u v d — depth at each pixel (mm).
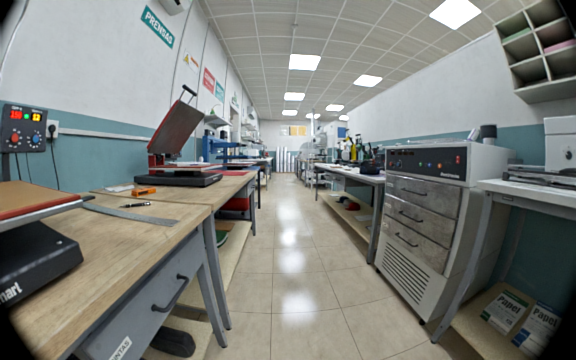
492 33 515
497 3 598
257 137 6894
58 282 86
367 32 2226
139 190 652
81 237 220
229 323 716
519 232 443
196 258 492
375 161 2154
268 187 5457
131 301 186
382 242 1225
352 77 4080
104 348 83
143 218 403
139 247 264
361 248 1707
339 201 2985
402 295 850
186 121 1077
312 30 2359
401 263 945
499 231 563
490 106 732
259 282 1214
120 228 320
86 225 277
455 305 430
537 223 342
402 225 981
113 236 274
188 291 810
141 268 221
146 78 1066
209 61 2319
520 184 288
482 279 582
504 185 327
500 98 629
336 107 7064
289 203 3643
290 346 638
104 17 479
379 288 1047
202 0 1535
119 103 829
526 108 430
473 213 531
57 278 90
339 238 1995
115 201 521
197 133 2184
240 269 1373
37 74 209
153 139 893
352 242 1866
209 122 2595
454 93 1077
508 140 611
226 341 609
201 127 2304
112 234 281
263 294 1075
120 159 888
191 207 572
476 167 519
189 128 1175
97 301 108
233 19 2032
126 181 946
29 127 175
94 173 660
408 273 854
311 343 654
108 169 777
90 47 474
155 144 905
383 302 894
